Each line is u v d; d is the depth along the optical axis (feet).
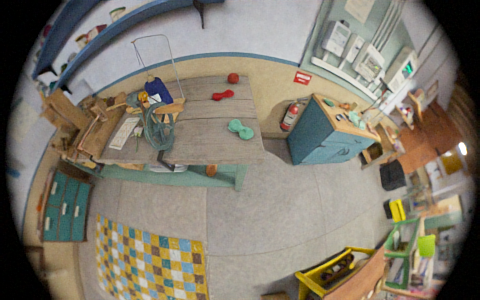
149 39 0.962
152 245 2.188
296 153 3.868
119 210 2.429
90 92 1.079
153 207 2.845
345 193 3.629
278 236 2.854
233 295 1.750
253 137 1.313
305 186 3.713
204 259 2.319
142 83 1.801
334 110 2.245
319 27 0.926
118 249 1.644
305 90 2.502
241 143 1.258
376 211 3.101
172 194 3.176
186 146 1.181
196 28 1.095
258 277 2.143
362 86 1.753
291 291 1.796
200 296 1.582
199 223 2.873
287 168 4.009
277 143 4.515
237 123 1.313
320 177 3.929
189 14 0.805
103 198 2.390
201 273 2.053
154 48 1.182
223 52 1.660
